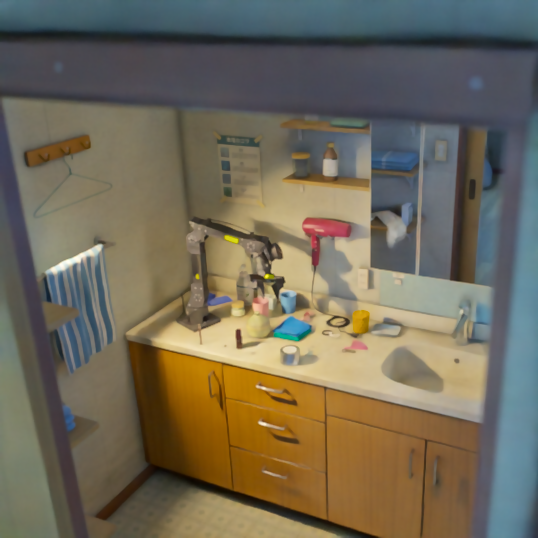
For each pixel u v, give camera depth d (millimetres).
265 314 2995
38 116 2346
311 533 2906
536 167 685
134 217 2880
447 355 2749
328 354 2724
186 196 3192
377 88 665
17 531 1293
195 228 2796
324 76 683
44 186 2417
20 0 884
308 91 697
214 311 3100
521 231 716
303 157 2754
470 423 2370
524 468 821
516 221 710
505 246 725
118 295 2863
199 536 2904
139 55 768
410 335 2852
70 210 2546
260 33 759
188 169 3130
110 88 802
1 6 901
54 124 2415
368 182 2718
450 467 2476
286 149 2875
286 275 3115
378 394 2477
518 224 710
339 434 2642
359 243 2892
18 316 1074
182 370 2881
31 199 2373
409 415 2468
